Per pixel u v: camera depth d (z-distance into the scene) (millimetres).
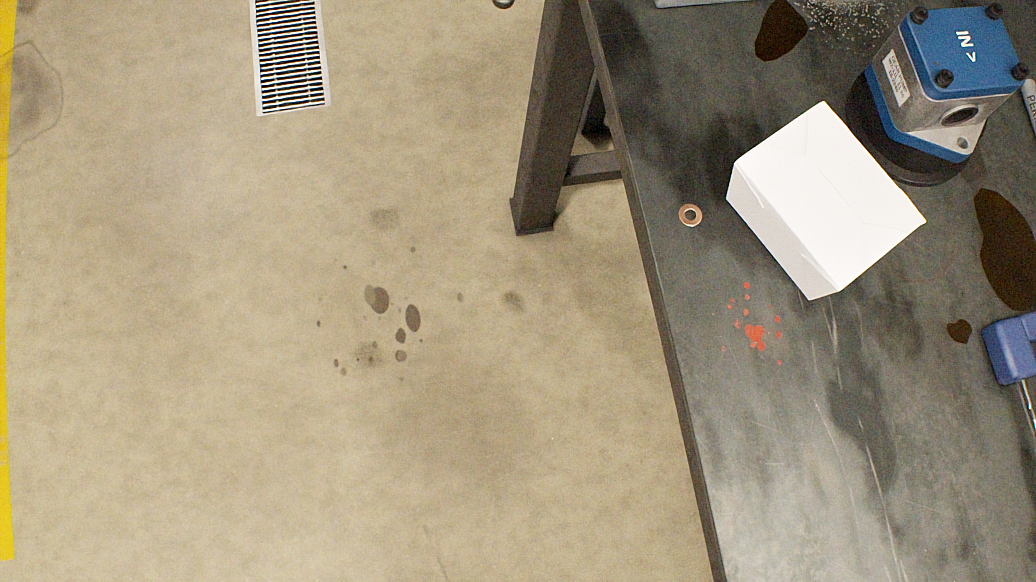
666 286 728
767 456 689
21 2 1794
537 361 1625
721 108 784
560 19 1045
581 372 1625
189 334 1595
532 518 1537
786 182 689
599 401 1610
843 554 668
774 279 736
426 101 1776
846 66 810
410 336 1623
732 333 719
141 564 1461
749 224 745
